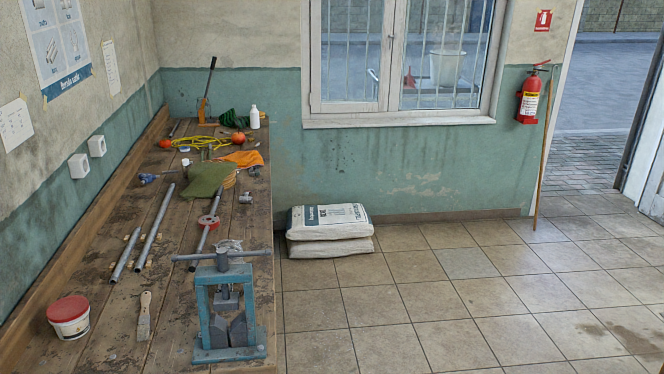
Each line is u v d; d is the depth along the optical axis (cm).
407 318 246.5
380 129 305.7
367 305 255.5
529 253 305.0
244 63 276.6
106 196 167.6
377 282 274.2
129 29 215.0
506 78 302.2
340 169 314.2
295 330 237.1
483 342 231.7
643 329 242.2
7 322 106.0
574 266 292.5
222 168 187.3
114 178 177.5
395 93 307.0
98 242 153.2
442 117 315.7
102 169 173.1
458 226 335.5
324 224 285.7
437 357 222.2
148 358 108.5
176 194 186.0
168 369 105.7
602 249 310.9
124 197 182.9
